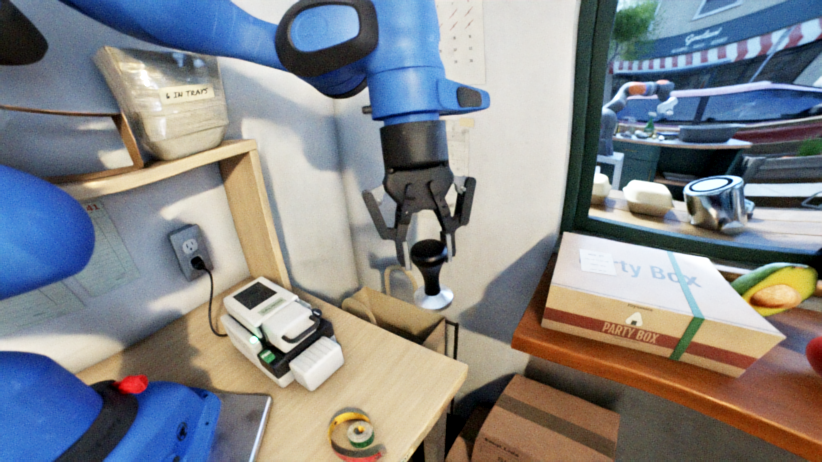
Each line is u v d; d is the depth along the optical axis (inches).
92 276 18.51
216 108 18.26
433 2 11.10
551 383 33.01
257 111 27.01
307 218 35.61
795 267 15.18
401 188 13.78
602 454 23.77
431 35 11.25
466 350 38.93
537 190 25.55
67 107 16.35
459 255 33.35
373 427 15.52
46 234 7.09
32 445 8.48
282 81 28.24
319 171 35.47
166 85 15.30
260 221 24.03
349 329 22.87
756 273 15.94
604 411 27.56
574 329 17.59
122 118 14.94
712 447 24.76
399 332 36.92
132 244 20.27
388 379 18.55
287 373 17.80
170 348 20.82
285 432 15.13
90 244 8.31
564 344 17.21
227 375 18.73
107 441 9.82
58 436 8.87
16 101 15.36
